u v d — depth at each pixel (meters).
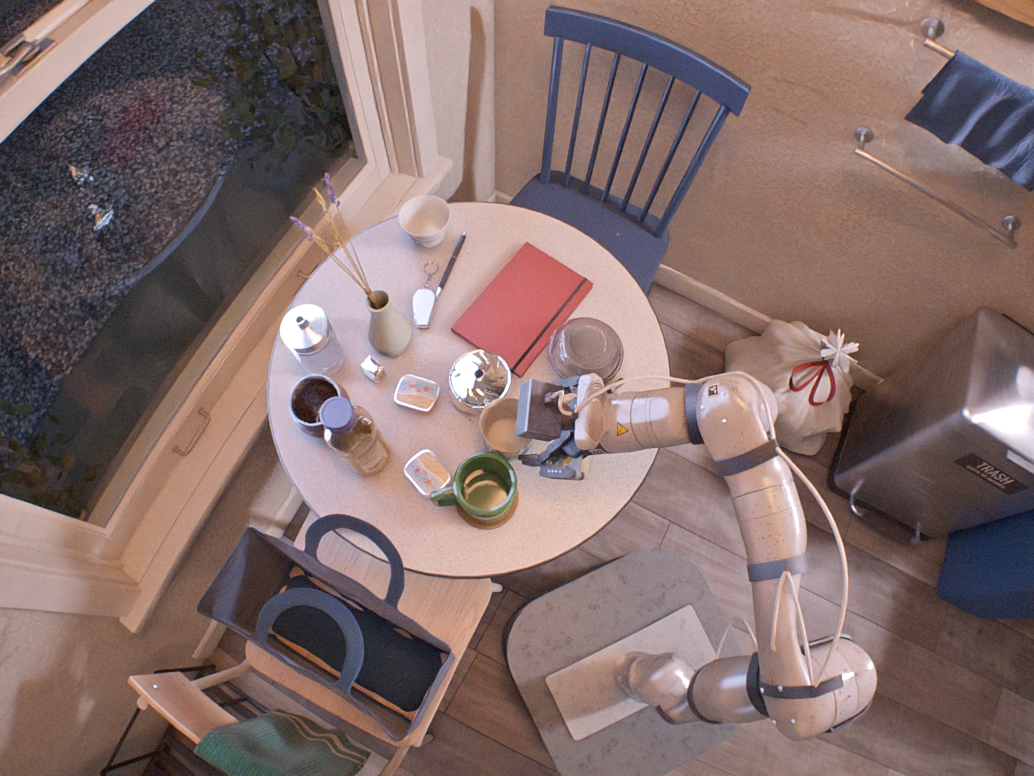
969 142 0.876
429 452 0.909
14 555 0.711
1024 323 1.193
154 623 1.147
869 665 0.534
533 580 1.568
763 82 1.107
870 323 1.534
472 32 1.248
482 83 1.435
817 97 1.066
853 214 1.266
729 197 1.442
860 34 0.895
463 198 1.710
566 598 1.269
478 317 0.997
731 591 1.559
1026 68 0.767
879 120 1.025
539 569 1.578
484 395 0.910
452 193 1.620
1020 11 0.694
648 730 1.168
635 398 0.719
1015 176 0.862
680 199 1.304
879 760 1.375
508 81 1.467
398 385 0.947
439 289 1.020
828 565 1.583
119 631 1.026
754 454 0.596
